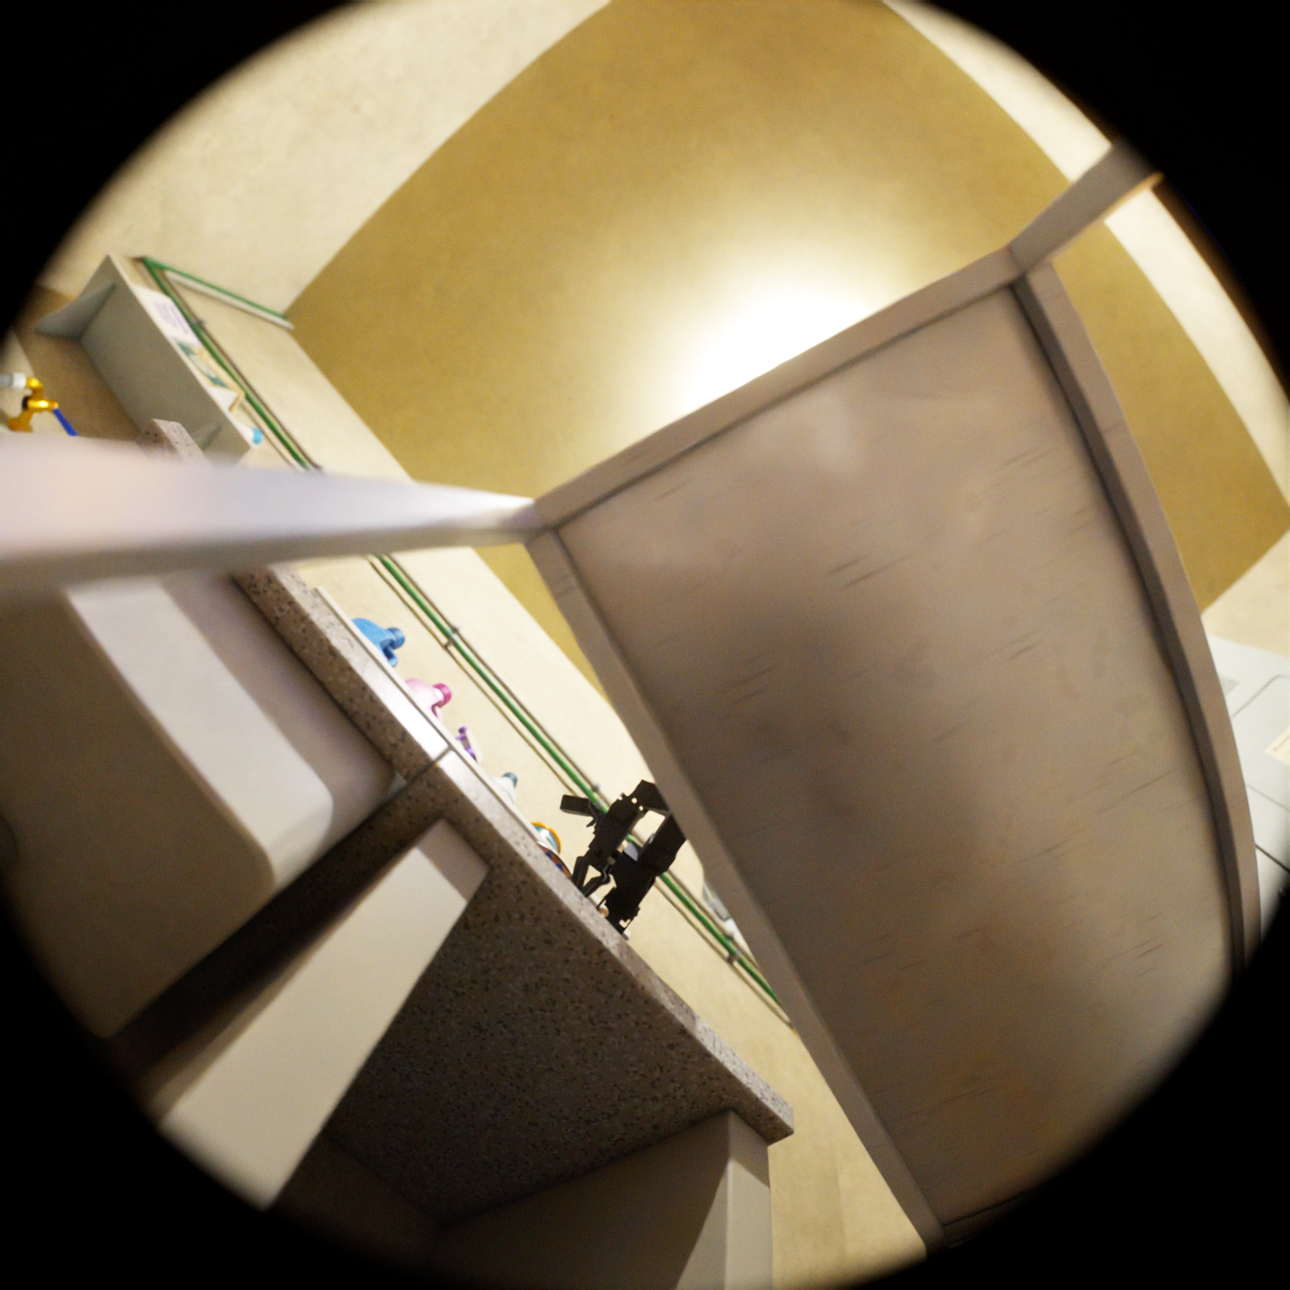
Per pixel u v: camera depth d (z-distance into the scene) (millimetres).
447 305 2503
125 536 127
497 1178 662
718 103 2225
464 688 1807
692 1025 600
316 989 355
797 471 481
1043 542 466
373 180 2308
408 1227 669
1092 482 453
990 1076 556
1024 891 518
